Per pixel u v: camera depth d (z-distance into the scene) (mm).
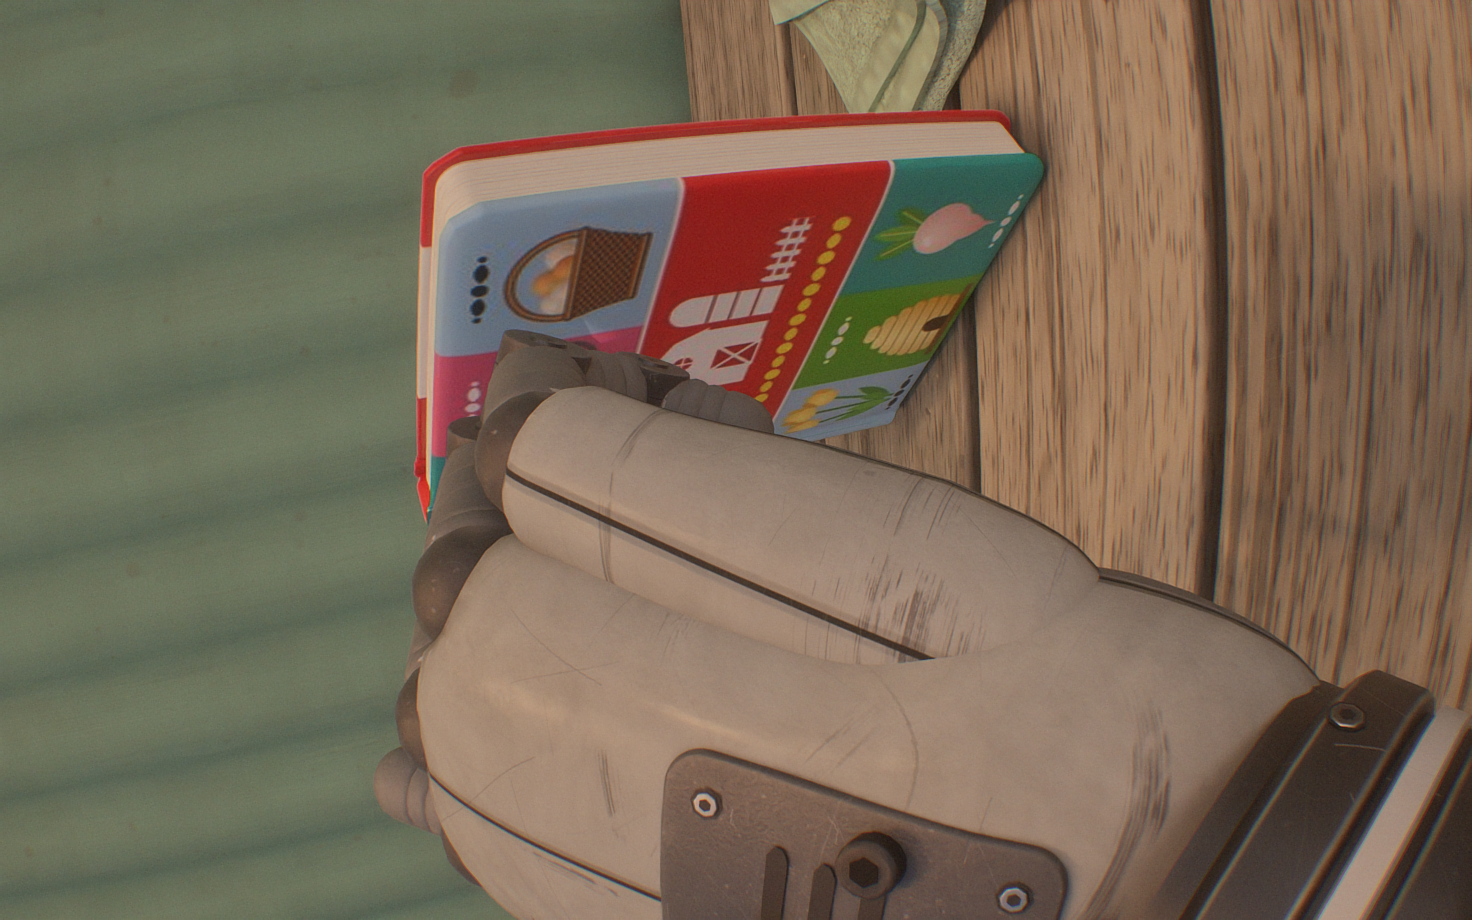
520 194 263
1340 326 243
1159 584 95
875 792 88
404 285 556
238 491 535
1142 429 324
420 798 172
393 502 592
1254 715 80
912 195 317
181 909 564
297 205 517
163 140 483
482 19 537
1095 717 82
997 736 84
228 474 529
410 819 175
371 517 586
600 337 316
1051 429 367
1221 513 299
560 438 107
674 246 293
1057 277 346
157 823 547
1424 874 57
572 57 573
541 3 552
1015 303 370
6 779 487
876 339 386
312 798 591
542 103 575
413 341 571
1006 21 335
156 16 463
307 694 577
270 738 574
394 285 554
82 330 481
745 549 98
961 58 354
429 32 524
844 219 314
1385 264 225
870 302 362
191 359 506
